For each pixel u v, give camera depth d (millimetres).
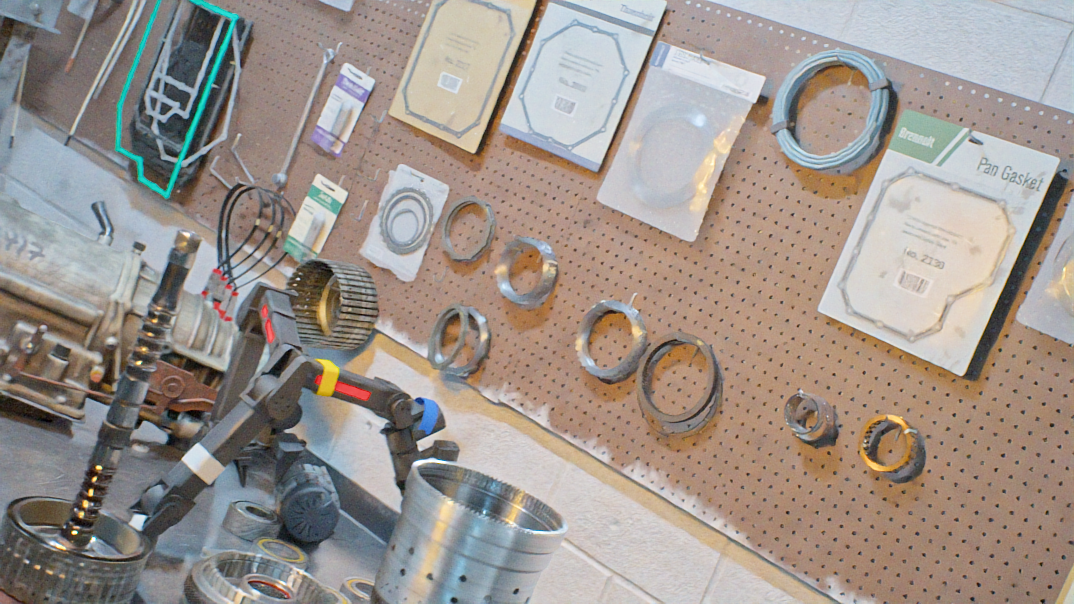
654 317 2833
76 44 4133
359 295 3236
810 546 2559
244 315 3037
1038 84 2467
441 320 3120
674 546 2763
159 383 3104
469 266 3145
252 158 3640
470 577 2323
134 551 2338
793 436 2614
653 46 2935
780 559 2591
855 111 2636
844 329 2583
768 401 2653
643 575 2795
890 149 2567
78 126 4124
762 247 2710
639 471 2800
